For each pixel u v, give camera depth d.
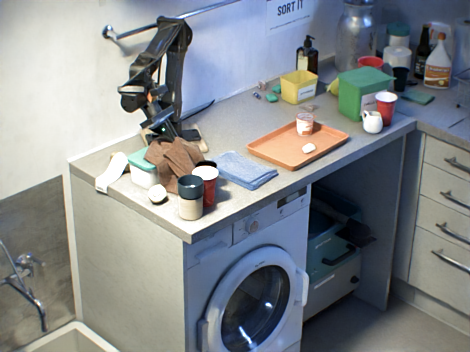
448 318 3.942
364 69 3.580
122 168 3.161
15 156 3.089
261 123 3.514
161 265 3.052
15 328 3.366
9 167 3.088
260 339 3.430
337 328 3.937
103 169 3.209
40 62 3.019
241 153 3.313
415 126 3.571
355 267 3.948
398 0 4.205
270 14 3.714
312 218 3.917
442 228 3.652
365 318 3.994
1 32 2.868
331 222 3.892
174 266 2.999
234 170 3.162
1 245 3.103
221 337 3.253
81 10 3.057
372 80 3.493
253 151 3.292
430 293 3.879
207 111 3.597
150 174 3.057
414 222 3.809
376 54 4.090
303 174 3.190
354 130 3.473
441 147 3.573
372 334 3.902
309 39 3.730
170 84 3.253
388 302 4.090
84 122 3.248
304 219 3.397
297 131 3.430
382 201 3.813
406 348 3.823
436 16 4.085
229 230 3.107
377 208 3.847
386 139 3.456
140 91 3.000
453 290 3.779
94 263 3.369
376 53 4.100
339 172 3.933
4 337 3.343
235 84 3.726
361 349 3.819
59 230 3.347
